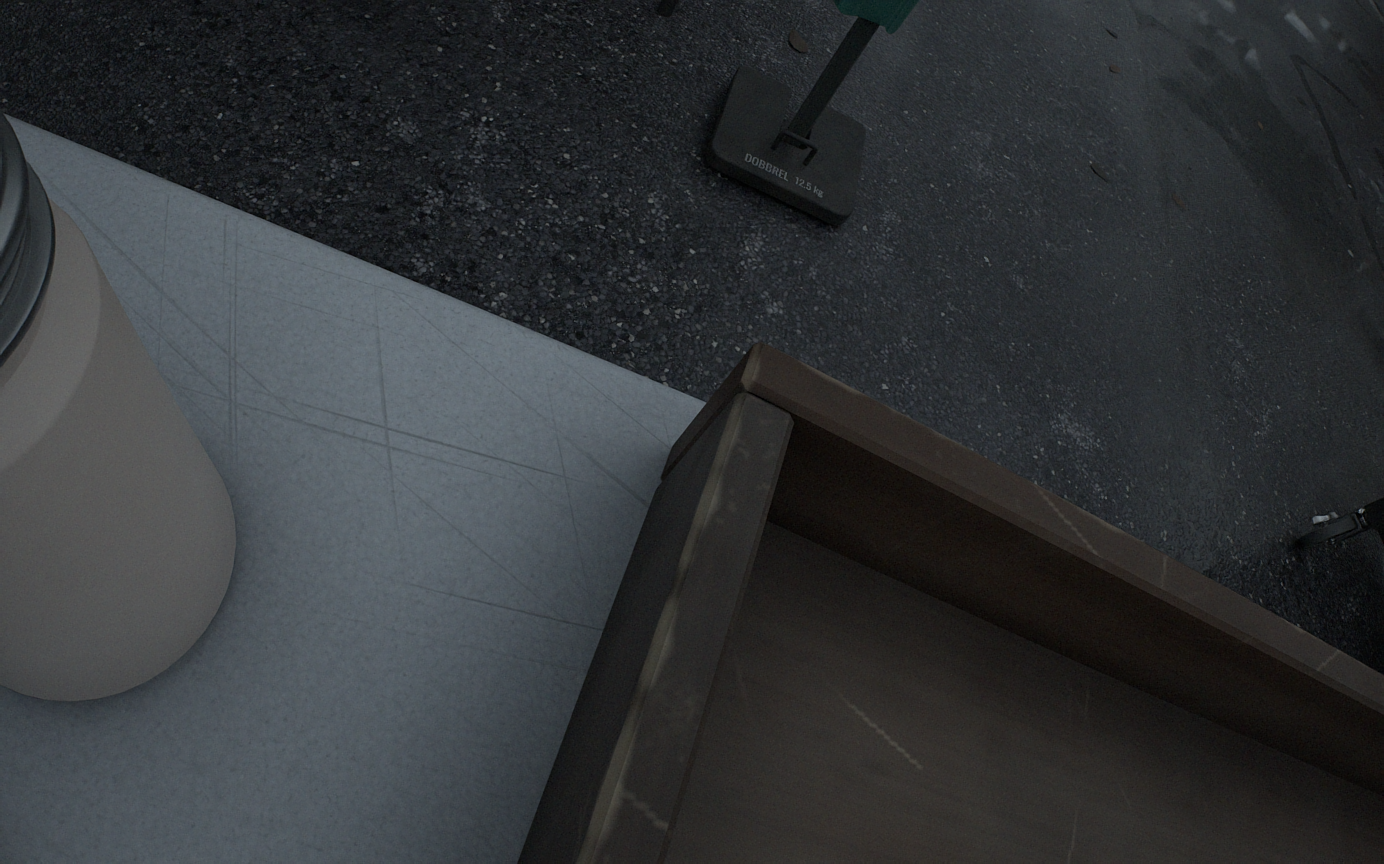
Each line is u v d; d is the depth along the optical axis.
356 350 0.178
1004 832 0.178
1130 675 0.206
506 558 0.171
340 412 0.171
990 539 0.170
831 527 0.185
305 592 0.153
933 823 0.173
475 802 0.148
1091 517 0.170
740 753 0.164
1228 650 0.181
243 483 0.157
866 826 0.167
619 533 0.183
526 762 0.155
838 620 0.186
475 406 0.183
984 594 0.191
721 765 0.162
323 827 0.136
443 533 0.168
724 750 0.163
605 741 0.124
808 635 0.182
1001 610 0.195
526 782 0.153
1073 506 0.170
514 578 0.170
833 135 1.416
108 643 0.110
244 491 0.156
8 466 0.071
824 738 0.173
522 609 0.168
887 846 0.167
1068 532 0.166
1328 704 0.190
